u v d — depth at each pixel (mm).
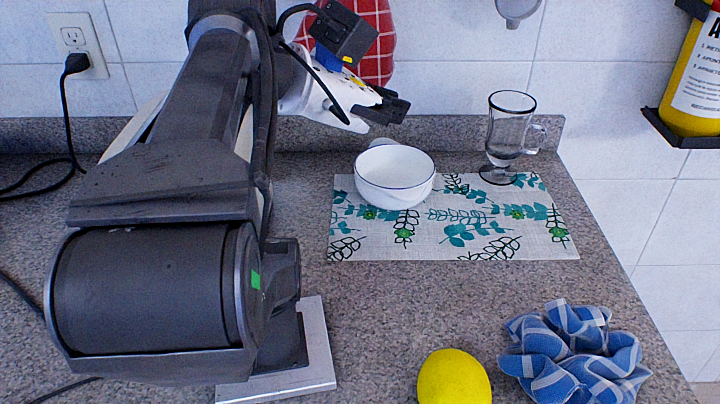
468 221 792
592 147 975
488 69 873
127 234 222
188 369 231
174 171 245
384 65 745
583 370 530
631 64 871
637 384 542
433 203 827
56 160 916
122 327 208
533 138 937
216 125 280
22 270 704
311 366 570
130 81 876
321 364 573
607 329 629
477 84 890
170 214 226
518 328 604
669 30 834
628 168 1008
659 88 900
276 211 810
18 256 726
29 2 788
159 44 836
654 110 909
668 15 818
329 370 566
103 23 812
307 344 594
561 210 816
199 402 550
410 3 802
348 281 692
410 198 734
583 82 891
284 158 931
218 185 232
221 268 214
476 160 929
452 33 833
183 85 313
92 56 838
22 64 853
